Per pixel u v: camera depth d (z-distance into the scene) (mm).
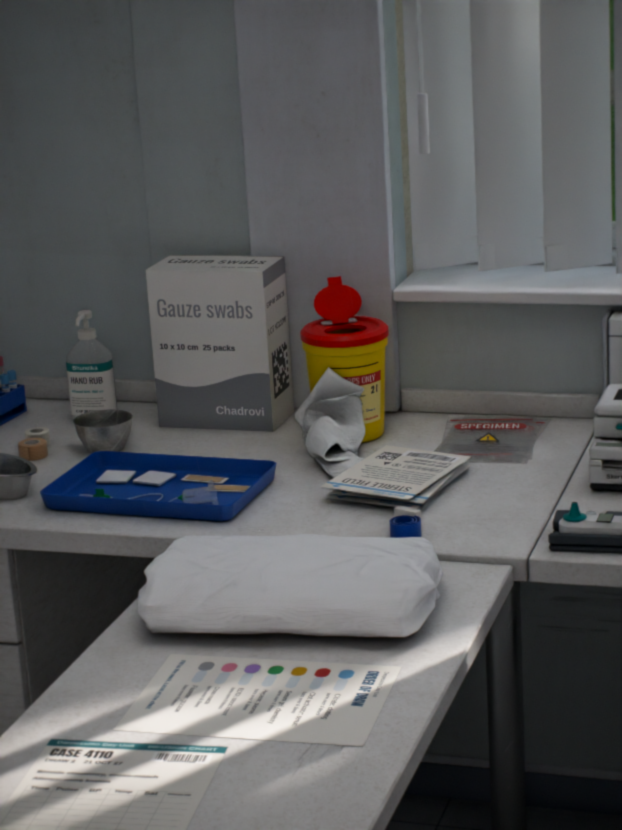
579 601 3258
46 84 3264
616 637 3258
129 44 3195
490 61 3063
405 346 3211
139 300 3337
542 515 2710
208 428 3202
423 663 2275
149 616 2363
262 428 3171
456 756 3421
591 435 3056
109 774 2048
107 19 3194
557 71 3033
